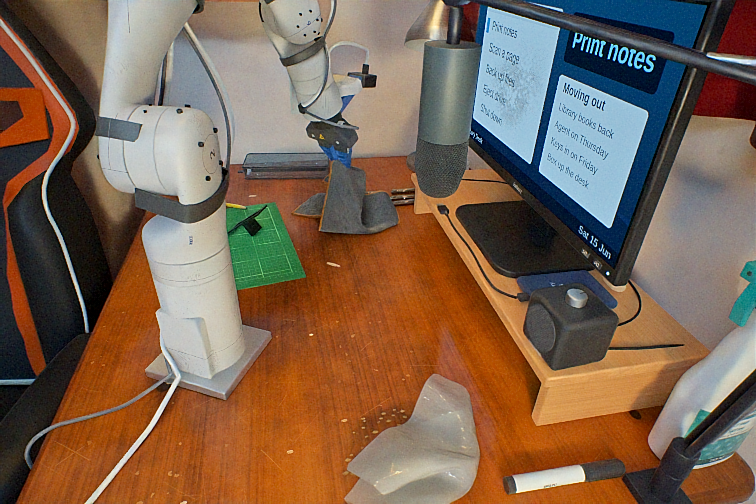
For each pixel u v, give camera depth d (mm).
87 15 1051
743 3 489
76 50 1081
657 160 452
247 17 1115
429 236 954
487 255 712
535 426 575
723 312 609
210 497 490
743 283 578
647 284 735
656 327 600
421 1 1173
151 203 483
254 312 740
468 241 767
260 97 1217
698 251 638
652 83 449
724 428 418
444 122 410
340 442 549
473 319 741
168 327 576
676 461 457
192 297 546
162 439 546
